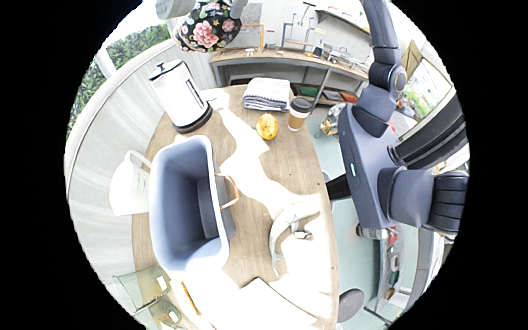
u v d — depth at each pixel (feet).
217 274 0.607
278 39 3.459
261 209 0.852
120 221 0.512
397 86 0.507
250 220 0.812
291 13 2.262
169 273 0.529
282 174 0.982
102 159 0.398
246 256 0.693
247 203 0.866
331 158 4.487
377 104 0.731
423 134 0.418
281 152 1.075
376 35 0.325
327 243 0.741
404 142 0.655
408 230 2.887
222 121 1.221
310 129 5.106
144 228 0.661
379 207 0.606
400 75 0.420
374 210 0.627
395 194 0.503
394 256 1.903
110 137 0.485
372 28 0.301
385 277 1.664
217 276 0.599
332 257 0.687
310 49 3.857
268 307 0.481
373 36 0.364
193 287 0.517
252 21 1.956
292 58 2.890
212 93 1.483
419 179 0.344
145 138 1.018
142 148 0.973
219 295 0.520
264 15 2.371
